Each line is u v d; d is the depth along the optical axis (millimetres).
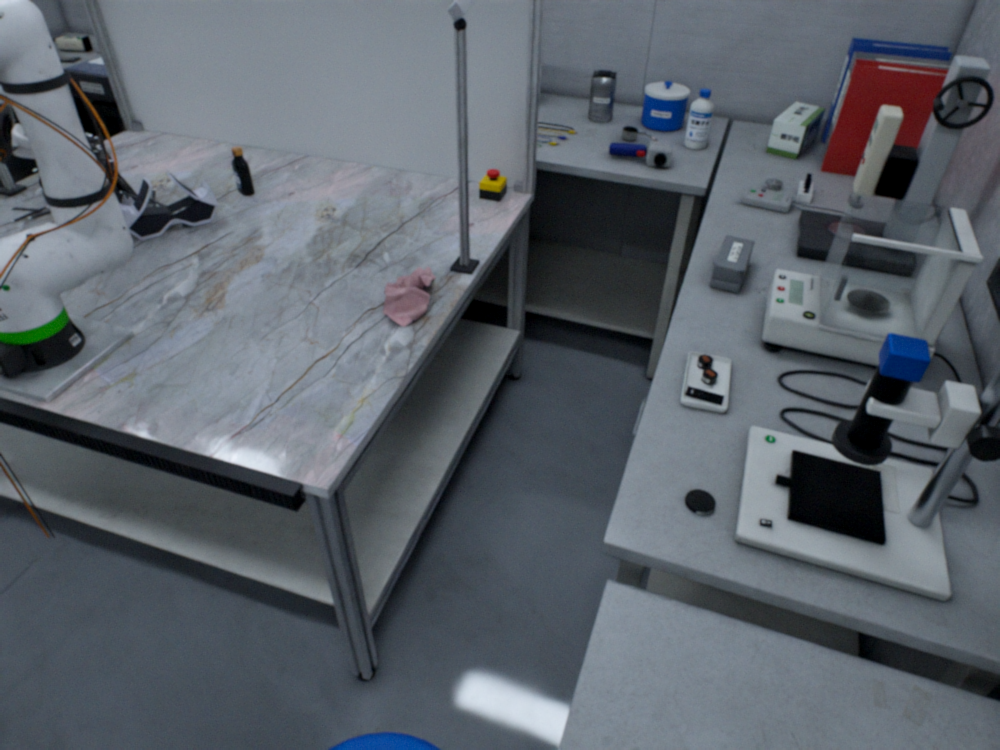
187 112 2386
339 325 1577
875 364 1369
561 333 2819
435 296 1676
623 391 2544
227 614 1821
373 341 1532
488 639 1779
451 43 1949
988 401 898
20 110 1235
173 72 2305
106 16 2255
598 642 978
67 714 1614
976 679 991
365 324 1581
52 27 3255
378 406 1367
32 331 1366
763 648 975
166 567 1930
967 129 1858
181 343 1515
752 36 2339
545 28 2560
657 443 1217
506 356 2313
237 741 1575
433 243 1878
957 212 1308
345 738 1584
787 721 897
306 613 1828
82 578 1898
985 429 888
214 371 1443
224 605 1842
